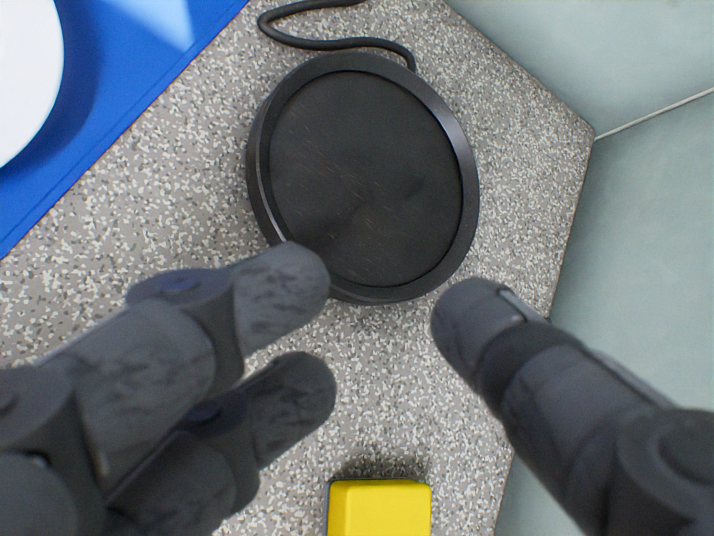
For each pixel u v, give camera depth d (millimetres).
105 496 80
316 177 392
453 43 495
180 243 357
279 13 411
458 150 454
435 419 424
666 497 57
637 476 60
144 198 351
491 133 499
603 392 74
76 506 62
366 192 409
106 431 66
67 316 321
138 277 342
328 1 431
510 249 486
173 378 76
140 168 353
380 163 419
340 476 381
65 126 335
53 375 65
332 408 114
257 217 379
